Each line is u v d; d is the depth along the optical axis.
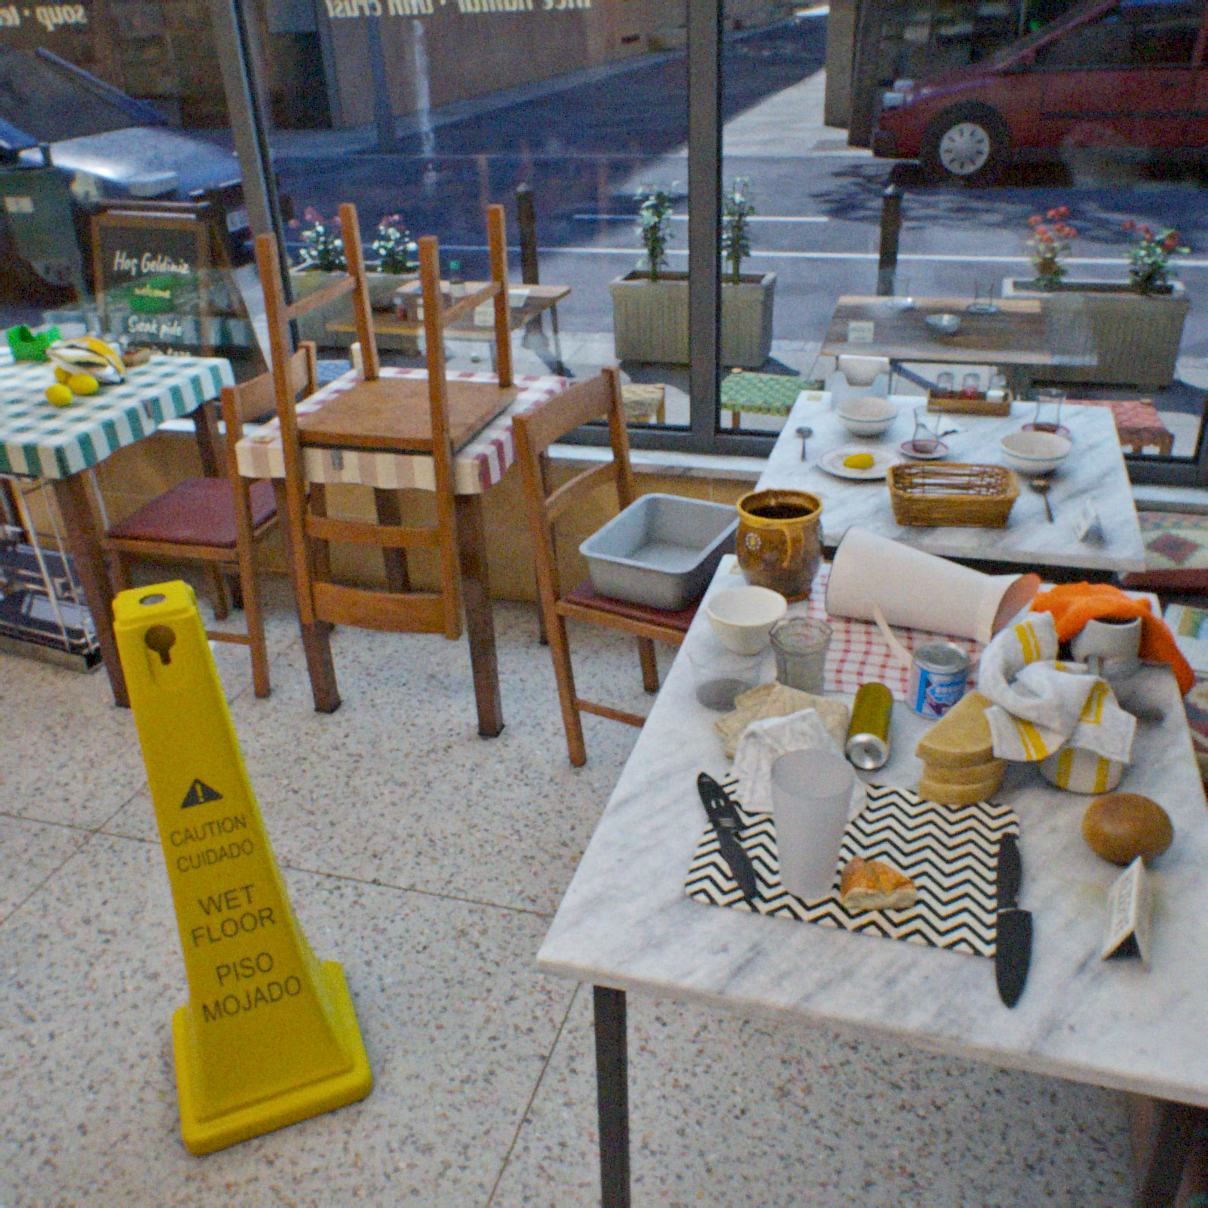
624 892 1.282
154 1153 1.875
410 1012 2.112
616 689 3.044
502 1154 1.849
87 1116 1.943
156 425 2.960
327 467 2.576
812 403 2.704
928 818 1.366
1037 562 1.992
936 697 1.532
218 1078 1.863
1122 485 2.214
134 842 2.570
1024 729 1.385
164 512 3.038
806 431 2.535
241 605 3.523
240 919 1.783
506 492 3.328
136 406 2.890
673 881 1.295
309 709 3.018
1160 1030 1.089
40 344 3.257
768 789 1.393
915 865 1.295
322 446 2.564
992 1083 1.929
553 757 2.789
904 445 2.406
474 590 2.678
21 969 2.245
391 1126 1.902
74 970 2.237
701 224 2.837
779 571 1.805
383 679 3.135
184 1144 1.868
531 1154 1.846
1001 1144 1.829
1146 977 1.146
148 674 1.580
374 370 2.830
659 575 2.410
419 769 2.767
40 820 2.653
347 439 2.517
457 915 2.328
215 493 3.140
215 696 1.631
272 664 3.229
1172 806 1.374
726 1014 2.079
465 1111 1.922
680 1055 2.004
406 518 3.471
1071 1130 1.846
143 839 2.578
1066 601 1.669
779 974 1.169
